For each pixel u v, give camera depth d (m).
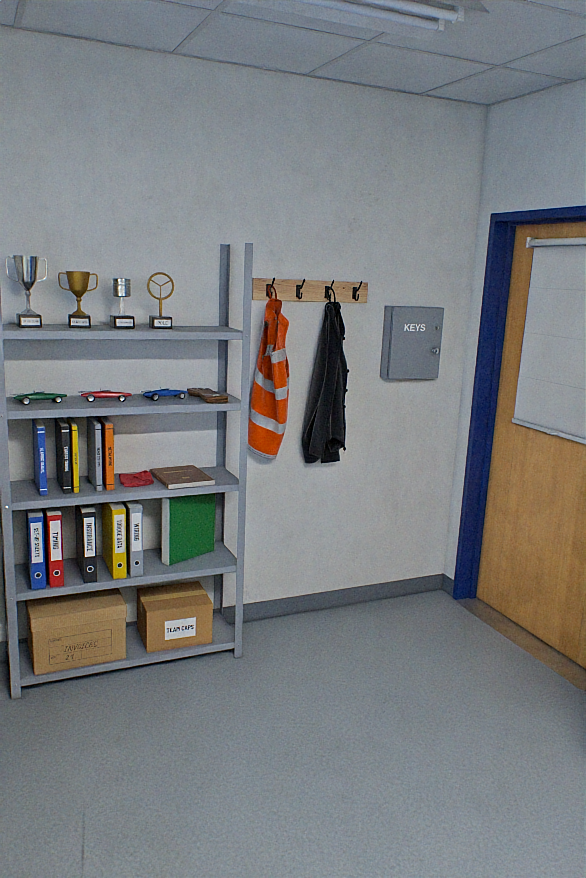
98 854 2.201
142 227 3.056
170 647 3.242
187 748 2.705
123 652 3.139
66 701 2.962
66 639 3.016
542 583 3.597
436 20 2.285
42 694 3.003
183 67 2.978
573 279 3.287
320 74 3.165
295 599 3.790
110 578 3.053
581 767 2.694
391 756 2.710
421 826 2.370
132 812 2.376
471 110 3.564
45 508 2.952
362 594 3.961
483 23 2.451
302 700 3.040
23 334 2.665
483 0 2.251
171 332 2.888
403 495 3.929
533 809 2.468
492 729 2.899
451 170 3.594
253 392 3.340
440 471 3.994
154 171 3.025
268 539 3.649
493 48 2.710
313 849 2.256
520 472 3.698
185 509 3.217
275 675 3.220
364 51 2.814
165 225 3.093
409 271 3.628
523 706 3.066
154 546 3.407
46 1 2.423
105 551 3.196
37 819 2.329
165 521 3.177
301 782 2.550
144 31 2.689
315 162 3.300
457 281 3.757
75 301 3.015
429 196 3.577
